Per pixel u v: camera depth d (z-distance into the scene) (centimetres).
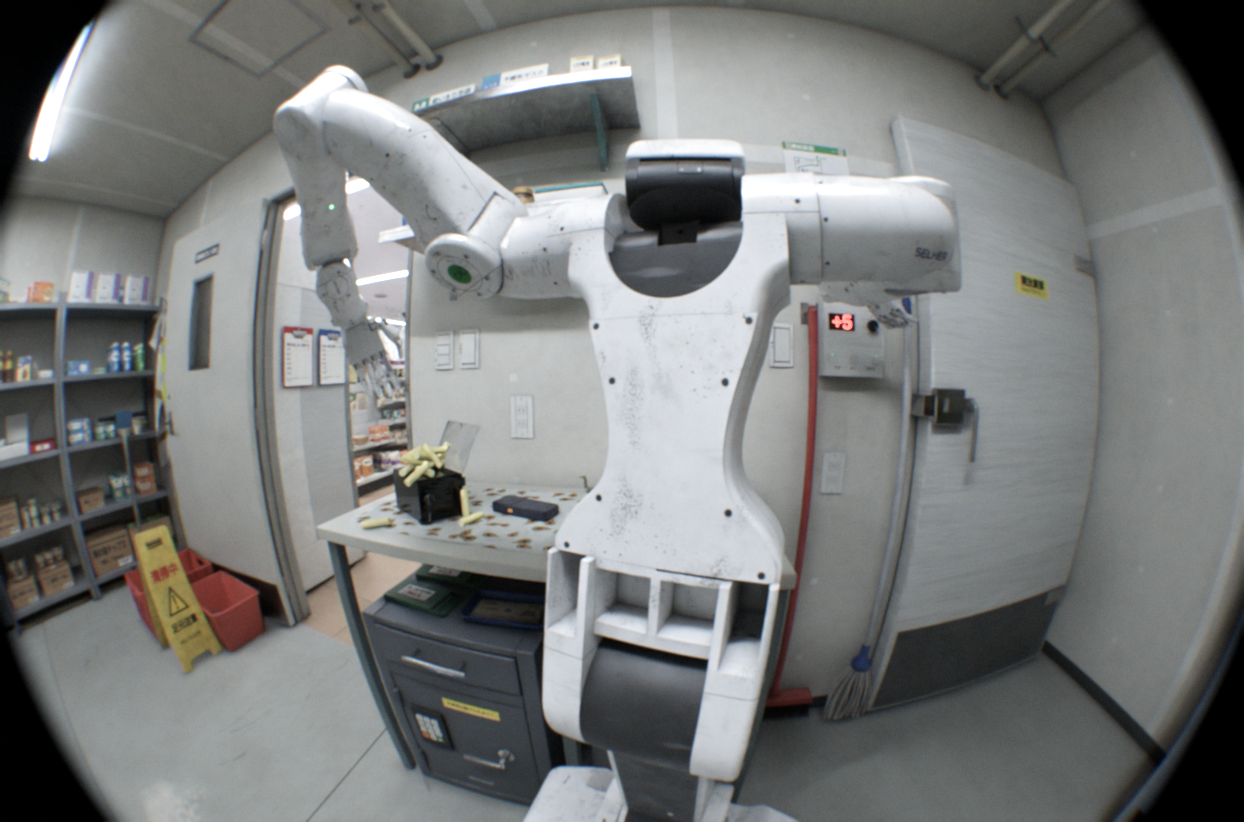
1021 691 78.4
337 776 68.4
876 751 83.8
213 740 53.3
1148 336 52.0
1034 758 46.1
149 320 145.8
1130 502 60.9
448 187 35.0
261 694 87.6
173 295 119.1
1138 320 56.5
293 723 81.9
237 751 56.1
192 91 61.1
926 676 98.2
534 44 103.8
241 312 122.2
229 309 121.8
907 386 91.1
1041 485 87.6
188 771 33.3
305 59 85.4
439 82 109.2
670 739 27.2
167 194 117.2
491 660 70.9
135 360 126.7
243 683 88.0
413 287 116.6
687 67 99.2
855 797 68.4
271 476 139.0
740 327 29.4
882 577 96.4
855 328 97.5
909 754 77.2
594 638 33.4
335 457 205.8
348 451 217.7
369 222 315.2
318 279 52.6
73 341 72.8
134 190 88.5
